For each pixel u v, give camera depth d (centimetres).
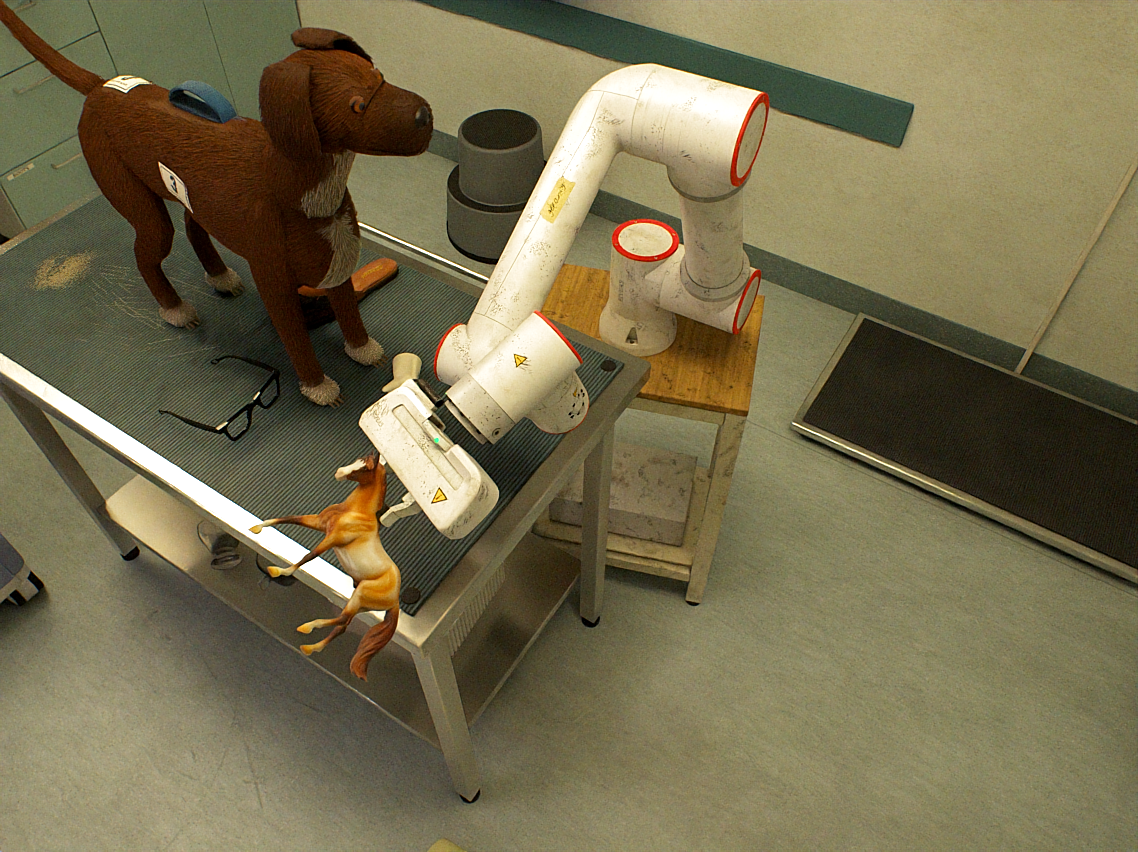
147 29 272.1
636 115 105.4
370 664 170.7
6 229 276.5
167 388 133.7
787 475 230.5
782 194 258.6
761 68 233.6
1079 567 212.0
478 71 292.5
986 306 245.4
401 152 91.9
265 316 144.6
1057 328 237.5
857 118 228.0
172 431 127.9
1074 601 205.7
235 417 123.9
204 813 173.0
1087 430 232.2
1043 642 198.7
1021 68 199.2
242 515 118.6
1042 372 248.5
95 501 194.0
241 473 122.8
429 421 94.1
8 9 119.0
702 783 177.7
